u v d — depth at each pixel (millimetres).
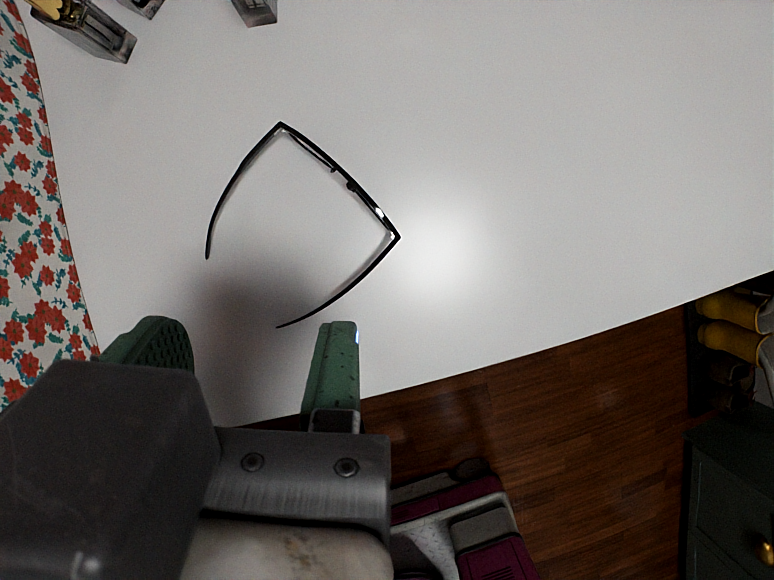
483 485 1099
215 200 352
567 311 371
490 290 367
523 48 336
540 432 1279
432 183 353
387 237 359
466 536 945
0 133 278
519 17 331
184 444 55
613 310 371
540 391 1259
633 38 333
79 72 329
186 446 56
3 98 286
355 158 349
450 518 1042
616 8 328
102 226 353
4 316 256
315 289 365
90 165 344
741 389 1140
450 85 341
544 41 335
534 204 357
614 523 1347
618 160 351
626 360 1251
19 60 309
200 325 368
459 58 337
